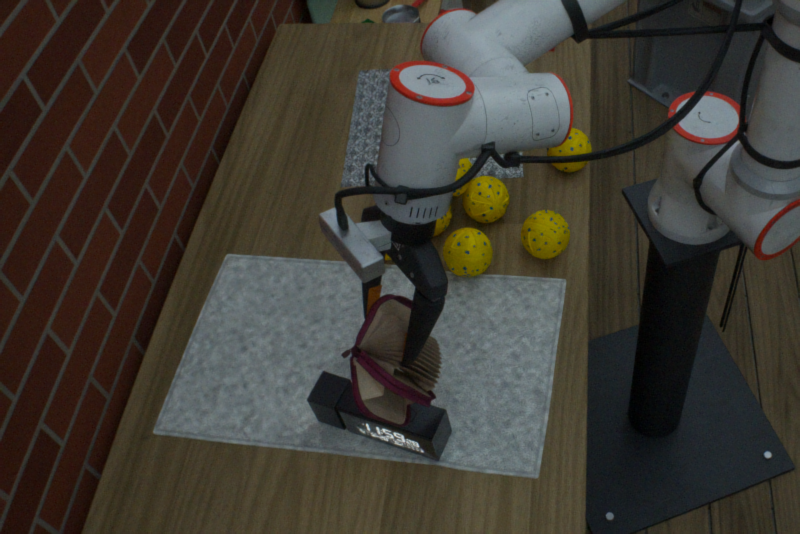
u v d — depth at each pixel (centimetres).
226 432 114.0
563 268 132.9
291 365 121.1
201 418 115.4
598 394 197.6
